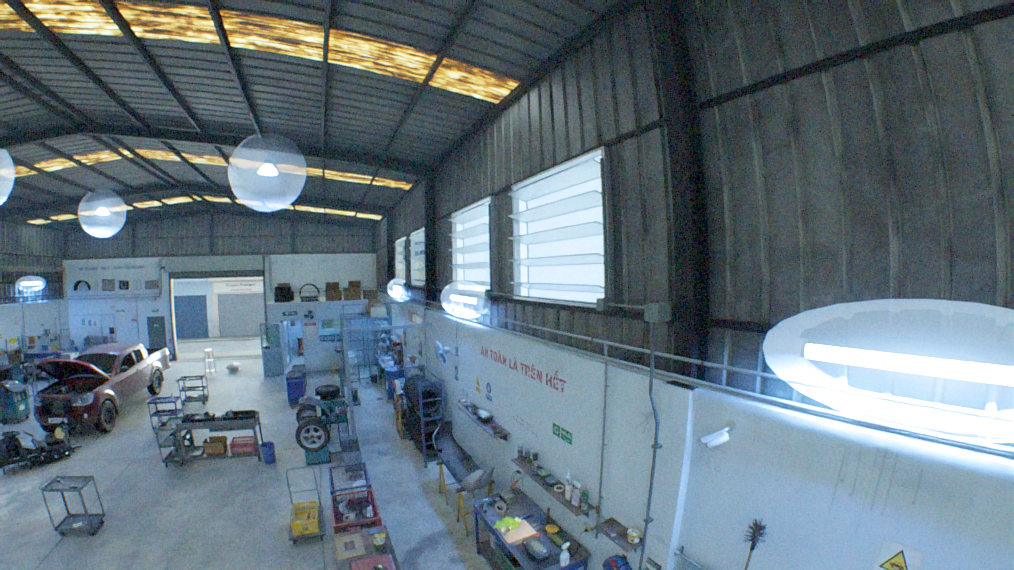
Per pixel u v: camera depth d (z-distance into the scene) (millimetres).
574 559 2988
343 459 5909
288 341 13986
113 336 11499
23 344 7570
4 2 1537
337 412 7005
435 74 4290
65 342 10080
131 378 7202
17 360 7205
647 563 2316
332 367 12899
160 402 6361
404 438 7584
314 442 6165
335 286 13428
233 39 3231
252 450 6016
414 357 9193
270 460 5944
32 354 7739
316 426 5904
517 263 4660
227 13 2791
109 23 2421
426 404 7033
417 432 6587
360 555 2978
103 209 8133
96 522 3029
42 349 8605
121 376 6765
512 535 3403
